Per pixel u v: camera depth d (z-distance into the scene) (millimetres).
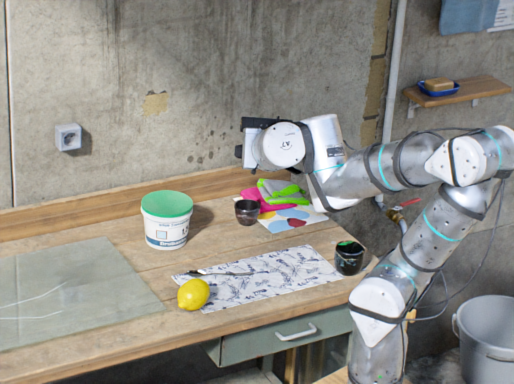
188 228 3354
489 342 4358
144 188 3377
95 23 3123
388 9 3576
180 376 3797
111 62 3196
